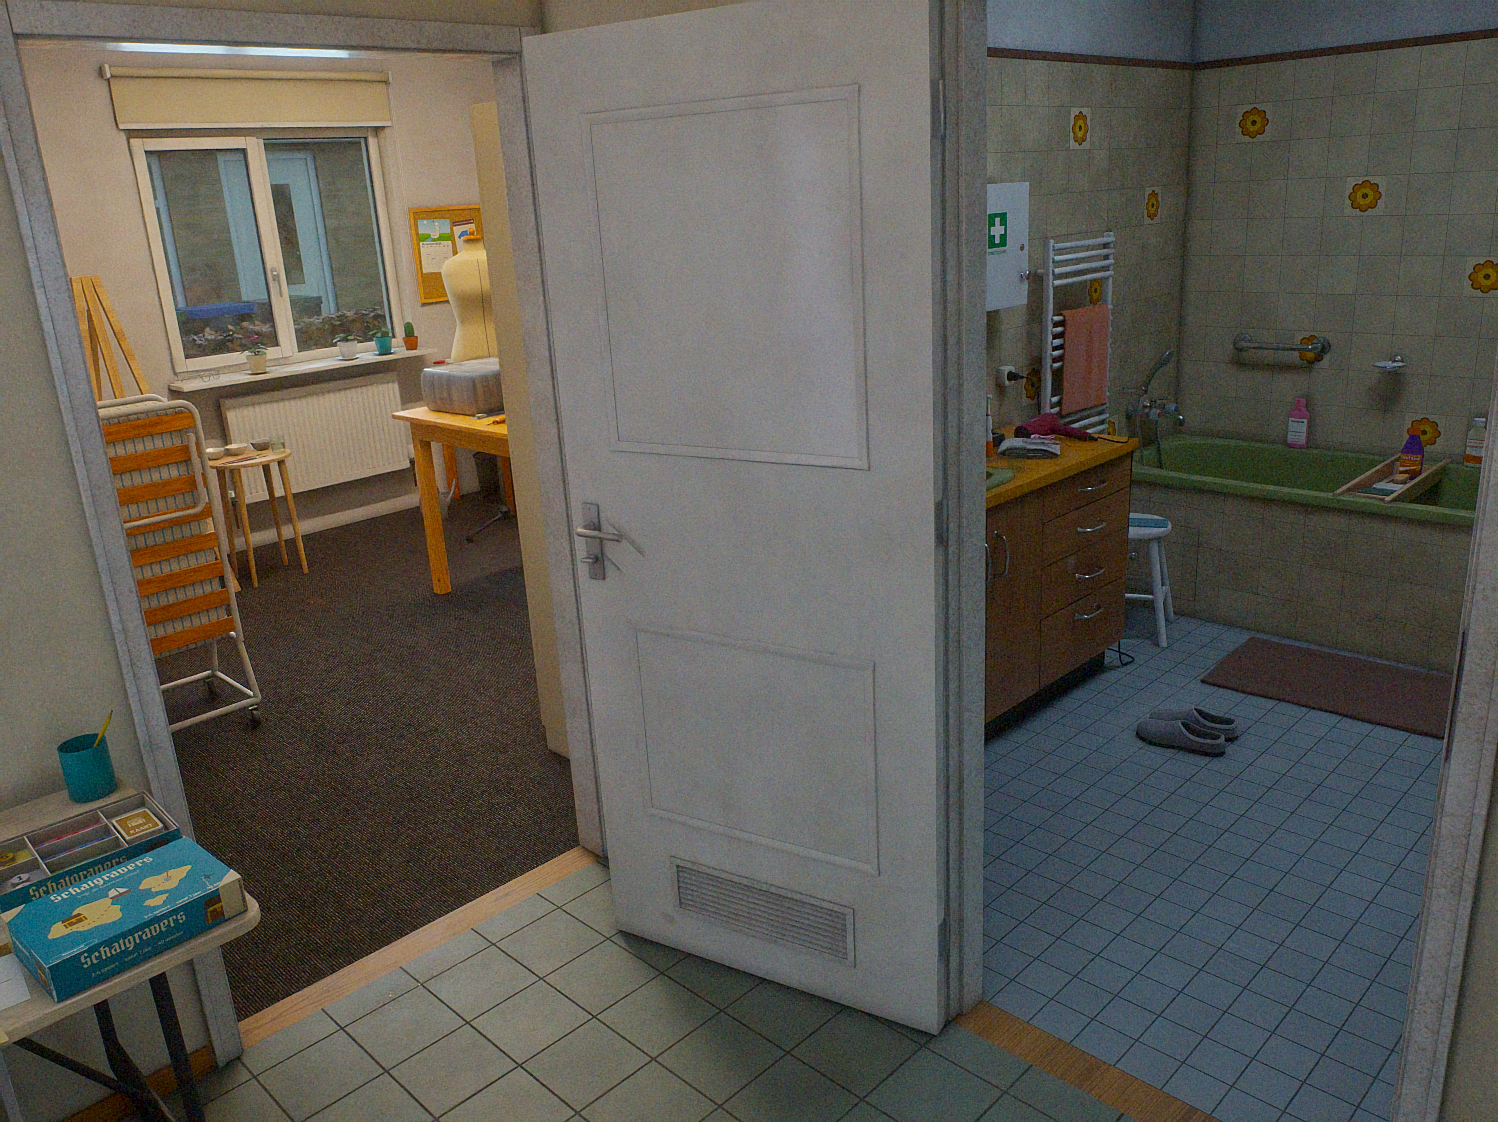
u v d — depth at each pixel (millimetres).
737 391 2232
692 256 2198
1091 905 2849
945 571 2185
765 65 2012
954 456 2126
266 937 2916
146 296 5792
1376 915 2741
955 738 2298
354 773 3748
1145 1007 2489
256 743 4004
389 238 6760
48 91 5337
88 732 2181
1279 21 4522
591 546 2531
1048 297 4118
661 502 2405
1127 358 4809
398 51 2379
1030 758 3585
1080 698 3972
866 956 2472
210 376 6144
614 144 2215
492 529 6479
